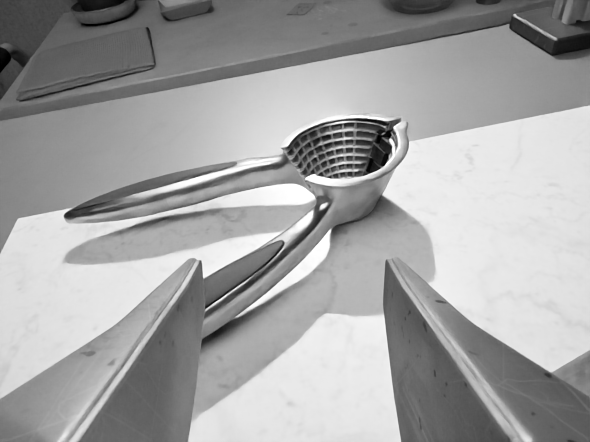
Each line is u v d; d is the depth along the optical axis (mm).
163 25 681
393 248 190
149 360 61
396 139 191
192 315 82
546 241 182
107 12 704
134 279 196
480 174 219
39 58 610
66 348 173
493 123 253
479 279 172
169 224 222
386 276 90
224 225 216
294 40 565
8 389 163
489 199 205
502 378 51
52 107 530
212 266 196
